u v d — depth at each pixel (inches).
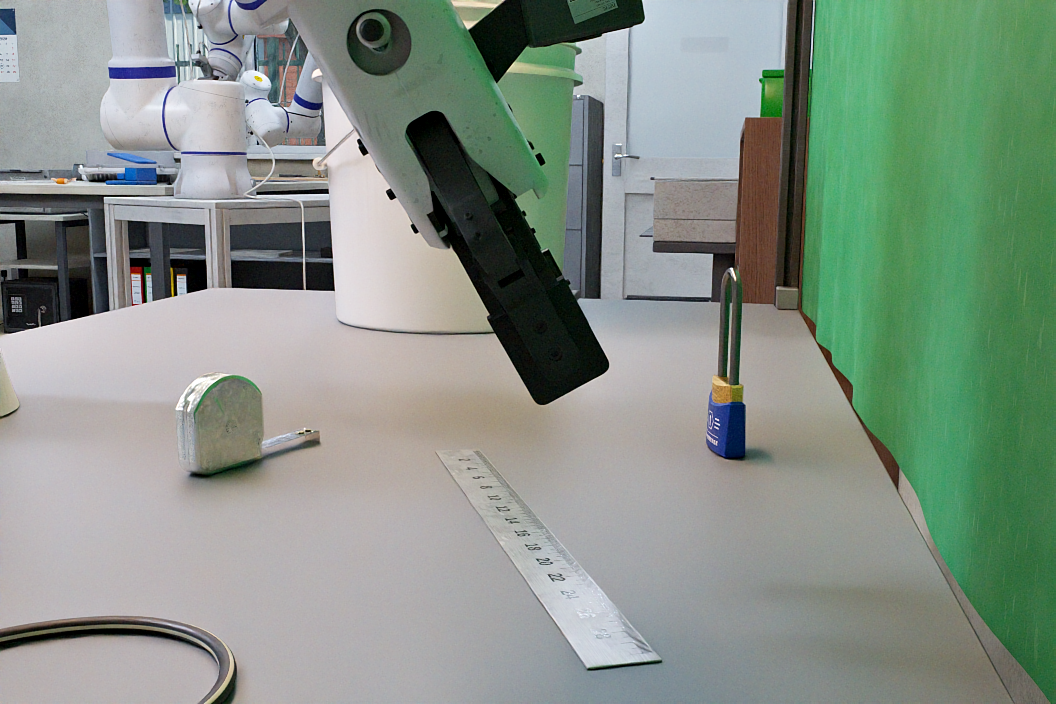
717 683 15.00
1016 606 15.85
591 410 31.97
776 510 22.70
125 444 27.51
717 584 18.59
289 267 255.89
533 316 15.84
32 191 122.88
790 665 15.57
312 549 20.09
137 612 17.17
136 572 18.86
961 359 19.16
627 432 29.33
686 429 29.74
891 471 78.58
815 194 52.06
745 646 16.17
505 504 22.75
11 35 258.53
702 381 36.57
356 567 19.21
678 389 35.18
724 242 115.92
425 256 45.62
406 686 14.81
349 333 46.34
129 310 52.95
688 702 14.45
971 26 19.49
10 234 266.95
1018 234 16.20
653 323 50.36
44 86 259.25
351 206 46.78
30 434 28.42
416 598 17.85
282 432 28.92
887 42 29.42
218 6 120.17
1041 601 14.97
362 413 31.26
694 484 24.52
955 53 21.25
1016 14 16.65
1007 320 16.55
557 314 15.87
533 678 15.09
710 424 27.39
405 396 33.66
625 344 44.18
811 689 14.85
